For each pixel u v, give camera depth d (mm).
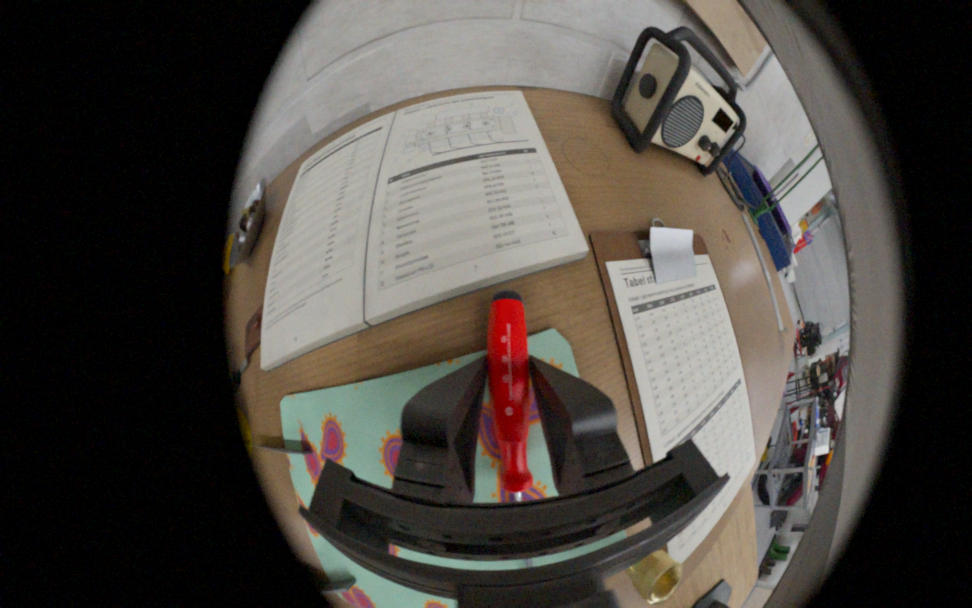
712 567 146
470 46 202
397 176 149
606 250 209
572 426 66
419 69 186
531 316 164
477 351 141
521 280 172
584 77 326
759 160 792
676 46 174
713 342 219
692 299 229
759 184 567
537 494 115
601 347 174
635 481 54
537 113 270
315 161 106
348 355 98
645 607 86
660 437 157
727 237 343
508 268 158
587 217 220
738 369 222
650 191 284
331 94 96
